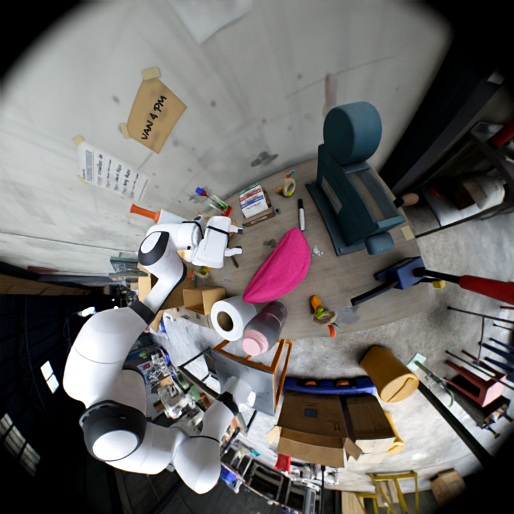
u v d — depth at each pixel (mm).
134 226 460
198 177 351
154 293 217
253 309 357
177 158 238
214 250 244
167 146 183
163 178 287
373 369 360
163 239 198
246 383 308
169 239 217
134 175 209
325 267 280
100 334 58
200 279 547
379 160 236
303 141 247
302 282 309
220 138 220
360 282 222
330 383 583
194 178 349
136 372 104
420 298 106
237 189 481
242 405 217
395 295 157
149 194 323
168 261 211
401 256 157
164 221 346
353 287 231
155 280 321
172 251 228
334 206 243
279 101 123
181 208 498
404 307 134
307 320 283
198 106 110
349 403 318
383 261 189
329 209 278
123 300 4291
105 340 60
